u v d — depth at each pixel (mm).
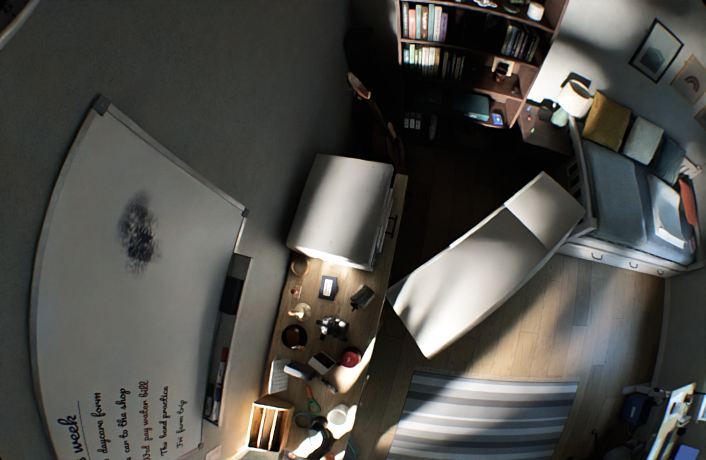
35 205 178
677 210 1010
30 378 125
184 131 494
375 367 1749
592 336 1481
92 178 284
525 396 1475
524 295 1711
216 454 687
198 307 633
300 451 949
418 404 1615
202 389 647
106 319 335
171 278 525
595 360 1409
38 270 184
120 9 198
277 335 1128
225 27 483
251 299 944
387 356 1760
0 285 103
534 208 1136
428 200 2031
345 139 1748
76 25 132
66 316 239
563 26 844
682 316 956
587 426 1219
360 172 1064
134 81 315
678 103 613
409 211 2030
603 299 1541
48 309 200
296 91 956
